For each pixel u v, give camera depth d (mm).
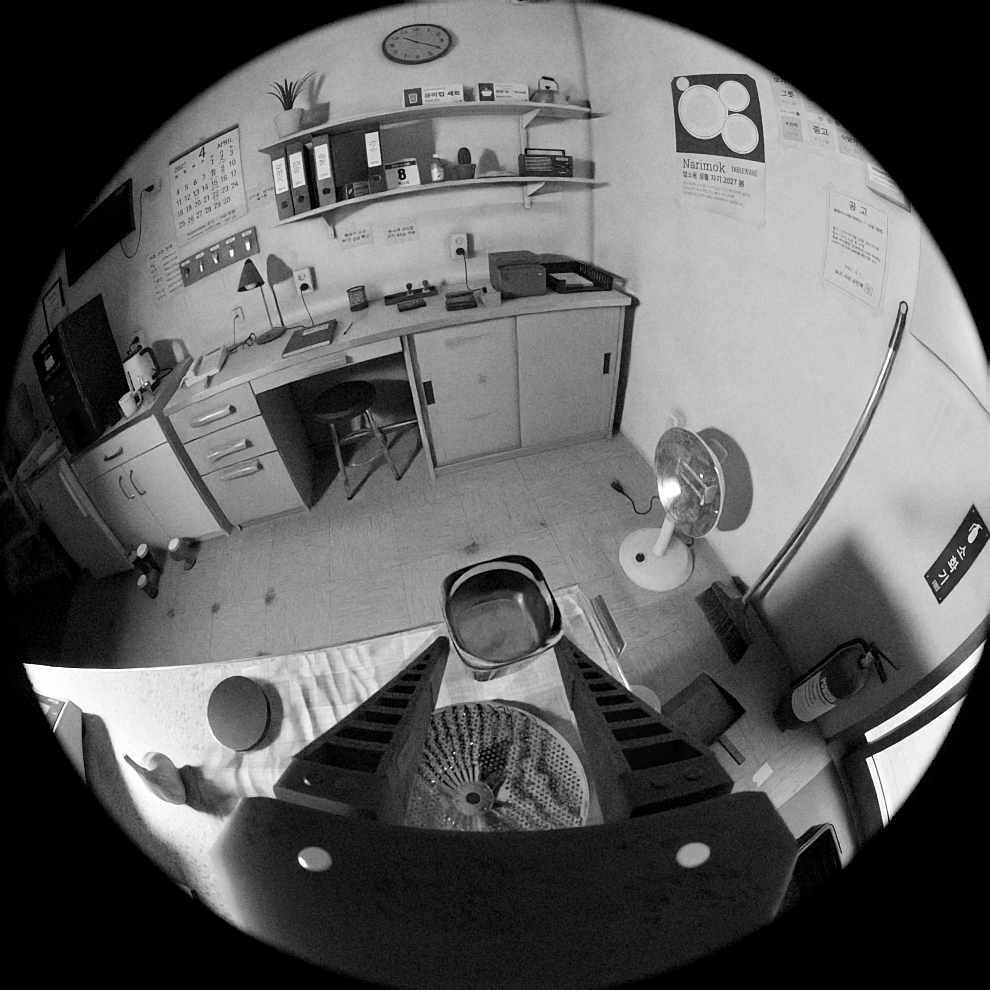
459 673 301
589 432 1916
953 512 386
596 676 132
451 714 269
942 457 409
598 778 84
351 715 96
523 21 644
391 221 1375
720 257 958
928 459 458
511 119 1130
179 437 1230
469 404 1646
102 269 823
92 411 948
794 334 803
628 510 1642
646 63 627
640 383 1710
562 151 1198
